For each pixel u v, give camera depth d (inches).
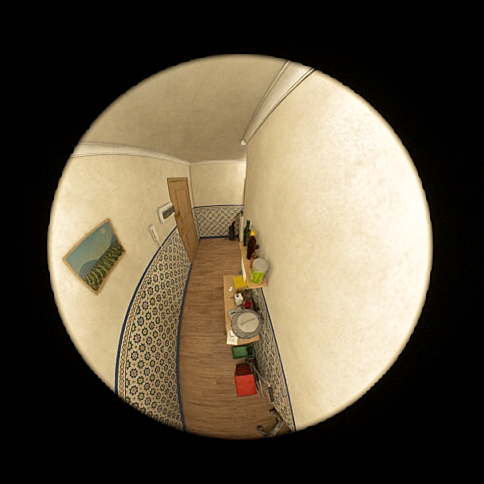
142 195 27.27
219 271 92.09
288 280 15.58
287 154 10.78
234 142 33.90
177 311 51.41
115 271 15.19
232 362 33.47
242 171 87.77
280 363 12.00
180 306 57.36
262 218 27.16
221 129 20.21
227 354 37.76
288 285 15.48
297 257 13.23
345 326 3.88
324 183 6.66
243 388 12.11
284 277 16.97
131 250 24.03
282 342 14.32
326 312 6.80
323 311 7.26
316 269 9.41
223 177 89.72
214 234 134.15
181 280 67.84
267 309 24.59
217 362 32.63
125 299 16.66
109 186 9.39
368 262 3.29
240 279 52.74
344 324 4.09
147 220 33.64
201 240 131.82
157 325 28.42
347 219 5.13
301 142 7.00
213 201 105.56
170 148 26.78
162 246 47.35
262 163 21.16
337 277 6.36
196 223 117.35
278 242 19.08
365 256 3.60
